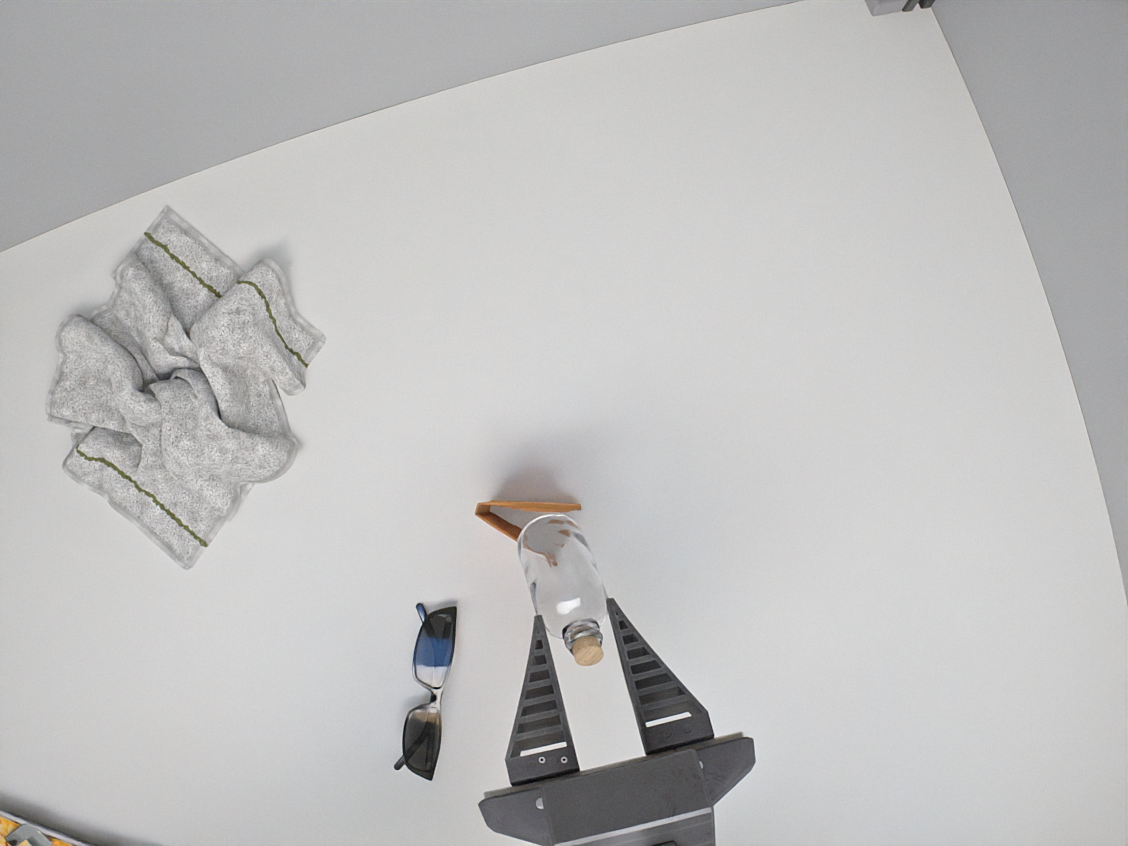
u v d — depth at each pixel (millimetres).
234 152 803
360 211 810
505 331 800
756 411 793
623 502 788
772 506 786
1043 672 771
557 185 809
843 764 768
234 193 813
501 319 801
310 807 771
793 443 790
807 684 775
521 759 491
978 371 793
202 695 780
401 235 808
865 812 765
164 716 778
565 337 799
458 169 811
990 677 772
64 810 772
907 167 807
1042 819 760
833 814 765
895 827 763
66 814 771
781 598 780
